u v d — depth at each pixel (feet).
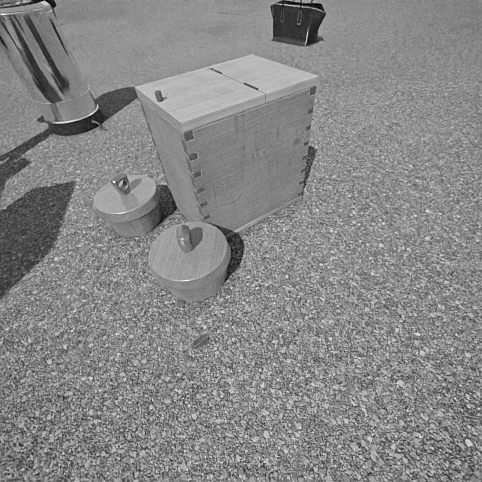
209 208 2.039
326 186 2.777
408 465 1.318
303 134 2.117
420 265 2.064
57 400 1.611
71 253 2.397
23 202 2.951
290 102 1.848
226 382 1.611
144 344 1.799
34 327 1.939
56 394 1.633
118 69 6.024
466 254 2.103
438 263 2.065
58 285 2.172
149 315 1.940
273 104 1.778
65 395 1.625
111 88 5.226
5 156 3.669
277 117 1.865
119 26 9.274
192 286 1.743
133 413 1.536
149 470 1.367
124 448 1.433
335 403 1.501
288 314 1.873
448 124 3.431
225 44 6.841
